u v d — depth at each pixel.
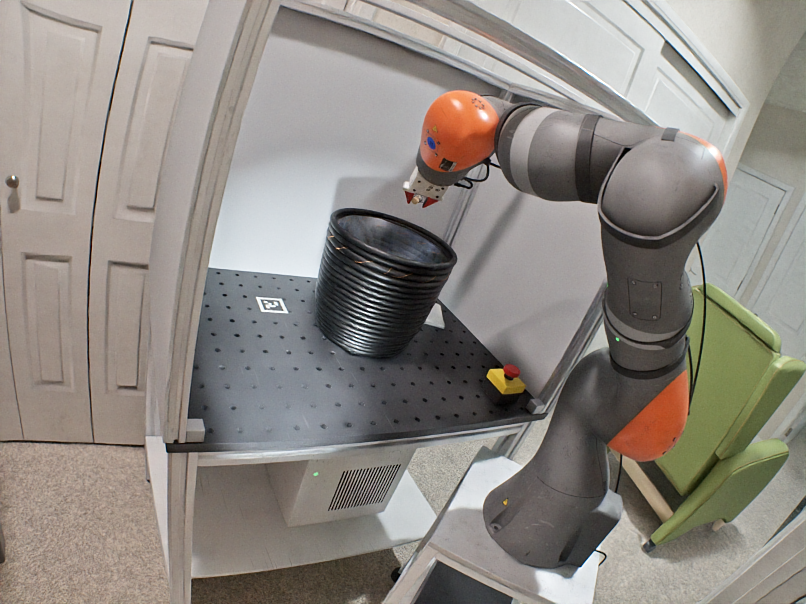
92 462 1.310
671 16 1.422
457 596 1.066
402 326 1.012
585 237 1.059
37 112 0.842
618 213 0.481
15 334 1.058
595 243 1.035
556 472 0.816
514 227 1.252
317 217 1.230
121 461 1.375
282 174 1.121
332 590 1.283
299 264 1.280
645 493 2.010
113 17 0.813
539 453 0.870
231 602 1.115
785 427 3.069
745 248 3.540
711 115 1.933
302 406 0.838
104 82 0.878
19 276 0.993
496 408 1.058
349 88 1.078
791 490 2.800
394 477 1.280
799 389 3.015
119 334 1.232
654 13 1.406
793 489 2.825
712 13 1.520
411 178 0.963
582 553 0.848
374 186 1.259
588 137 0.566
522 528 0.840
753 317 1.538
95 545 1.072
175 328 0.554
